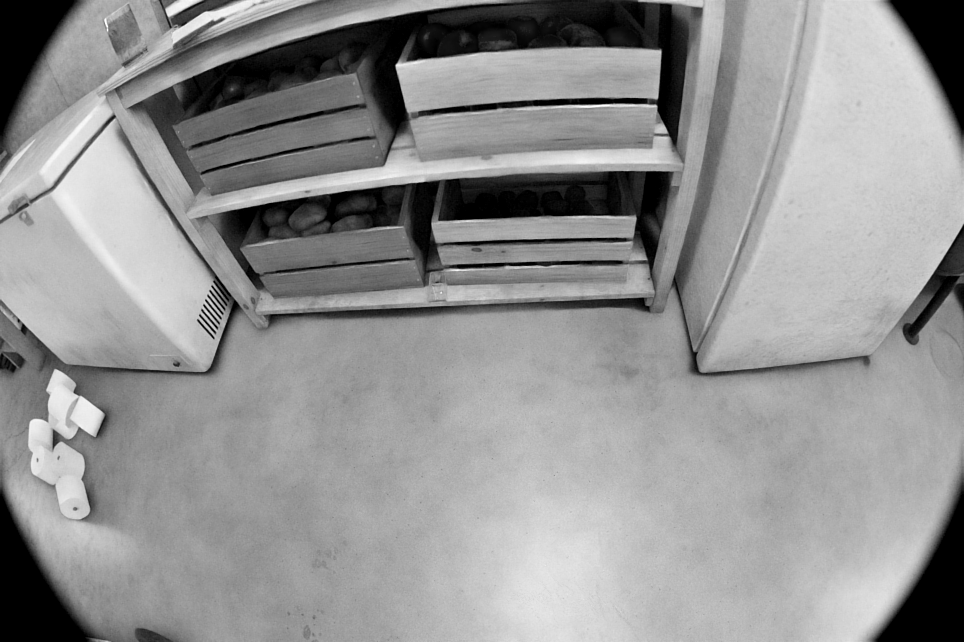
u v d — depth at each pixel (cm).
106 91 61.0
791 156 52.5
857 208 57.0
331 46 95.4
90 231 74.2
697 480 91.6
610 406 105.8
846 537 73.4
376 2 57.8
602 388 108.9
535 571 85.5
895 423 85.8
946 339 94.7
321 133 82.9
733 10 57.5
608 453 99.1
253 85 91.1
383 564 89.5
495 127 82.1
